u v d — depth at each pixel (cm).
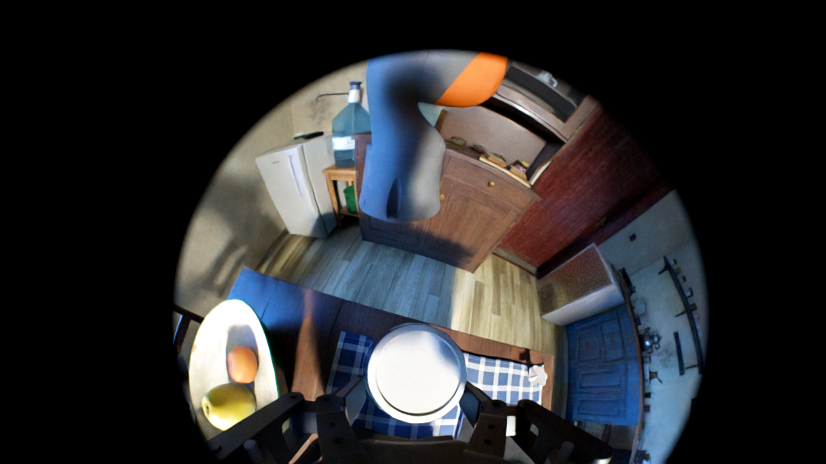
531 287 155.4
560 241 123.0
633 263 81.3
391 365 8.5
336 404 5.4
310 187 53.4
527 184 51.3
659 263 52.1
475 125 44.0
